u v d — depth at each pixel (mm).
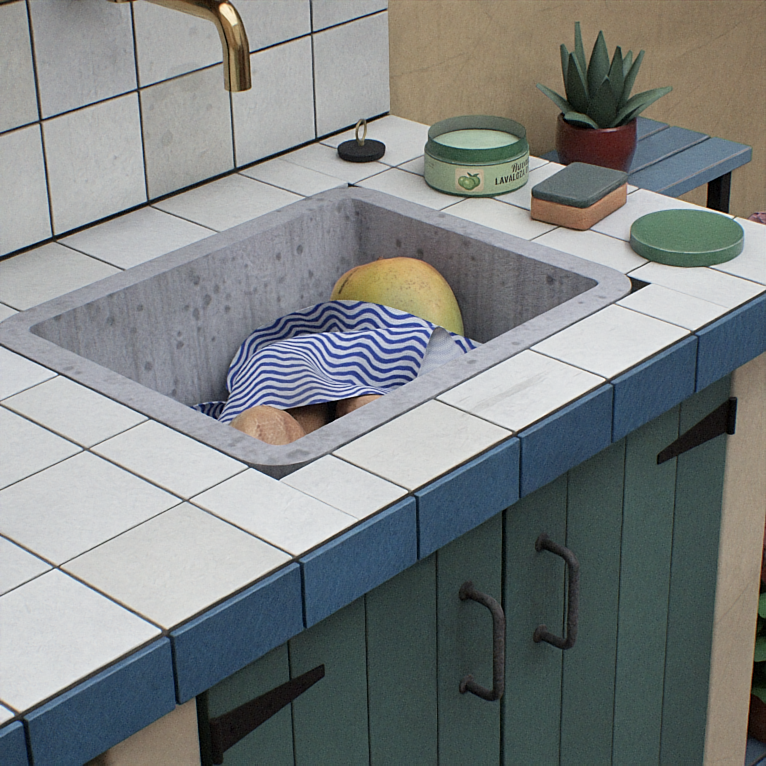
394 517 1331
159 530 1306
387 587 1447
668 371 1547
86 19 1714
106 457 1400
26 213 1732
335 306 1731
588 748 1761
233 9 1567
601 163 2150
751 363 1768
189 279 1719
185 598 1230
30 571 1263
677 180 2205
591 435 1490
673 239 1703
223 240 1752
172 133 1834
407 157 1941
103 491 1355
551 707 1687
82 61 1726
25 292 1664
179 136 1842
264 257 1782
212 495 1346
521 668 1629
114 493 1352
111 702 1173
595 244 1732
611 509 1658
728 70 2553
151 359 1709
